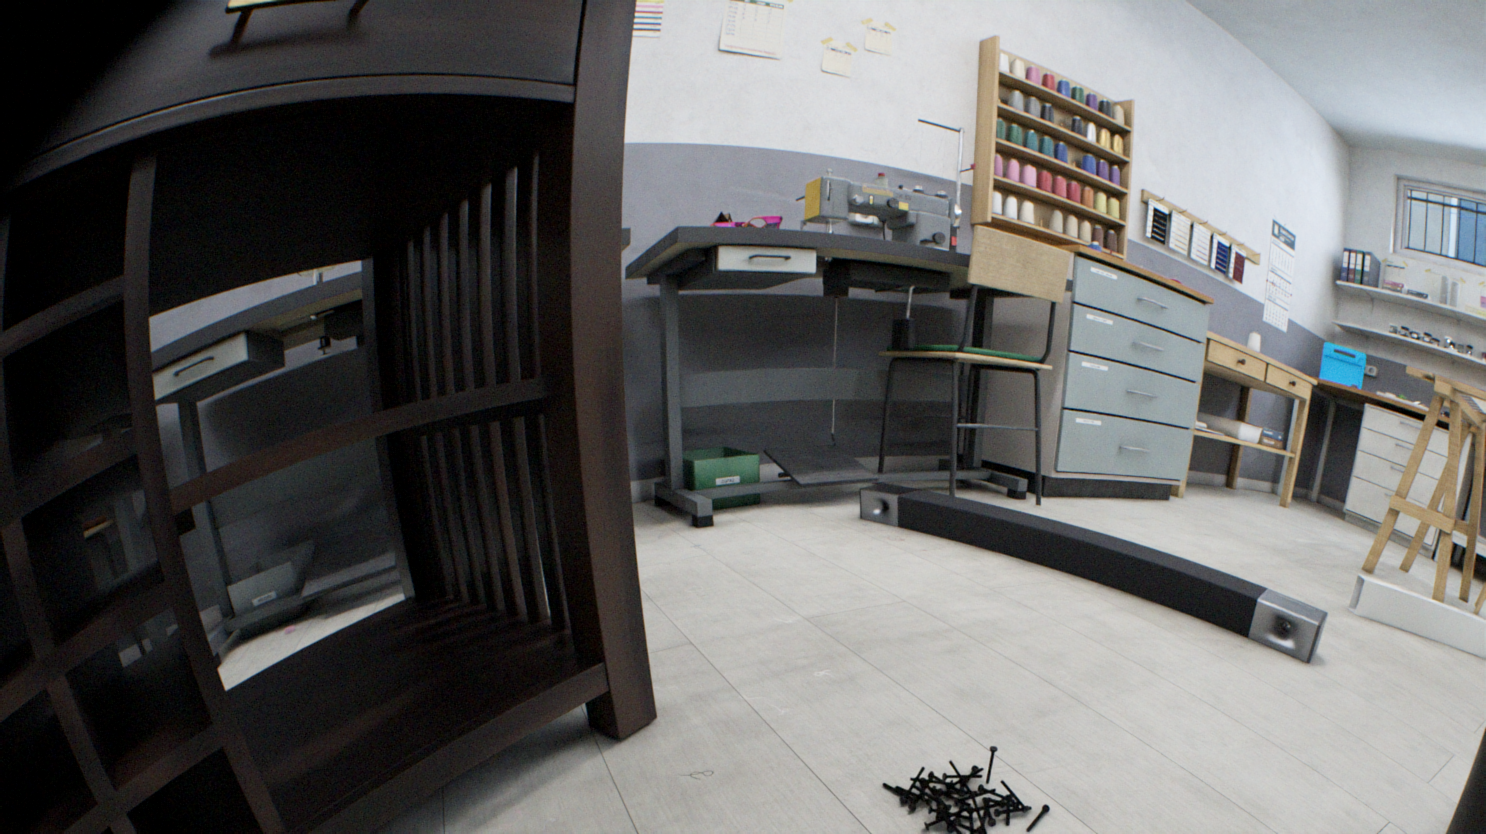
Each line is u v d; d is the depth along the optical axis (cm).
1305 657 106.0
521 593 77.7
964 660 93.1
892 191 127.7
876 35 113.1
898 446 223.9
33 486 12.7
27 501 12.7
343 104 15.8
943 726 77.8
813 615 104.9
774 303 169.4
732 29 96.4
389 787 48.7
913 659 92.4
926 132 147.0
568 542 59.7
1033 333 181.3
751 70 110.2
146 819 34.1
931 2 107.1
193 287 29.8
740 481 171.1
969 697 84.0
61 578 22.5
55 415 18.6
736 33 98.0
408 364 64.4
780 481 173.0
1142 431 207.5
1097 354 178.7
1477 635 132.3
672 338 139.5
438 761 52.6
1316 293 276.2
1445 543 163.7
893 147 147.3
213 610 121.9
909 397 187.5
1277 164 203.7
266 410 103.9
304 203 27.4
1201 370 203.4
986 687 86.6
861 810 64.5
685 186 130.8
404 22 12.9
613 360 50.1
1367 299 271.9
